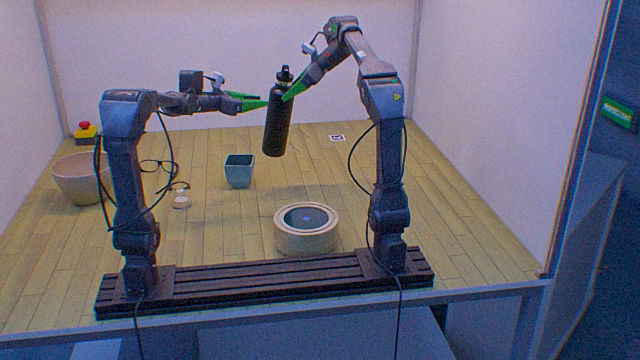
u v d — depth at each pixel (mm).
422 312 2187
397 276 1256
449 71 1868
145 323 1194
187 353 1766
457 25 1775
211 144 2054
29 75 1788
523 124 1412
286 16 2049
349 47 1315
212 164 1897
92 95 2067
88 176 1554
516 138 1453
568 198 1227
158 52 2034
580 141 1159
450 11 1823
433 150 2005
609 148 3686
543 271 1318
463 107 1775
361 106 2258
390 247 1225
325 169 1862
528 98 1379
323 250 1390
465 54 1731
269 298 1232
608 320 2478
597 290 2670
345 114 2263
